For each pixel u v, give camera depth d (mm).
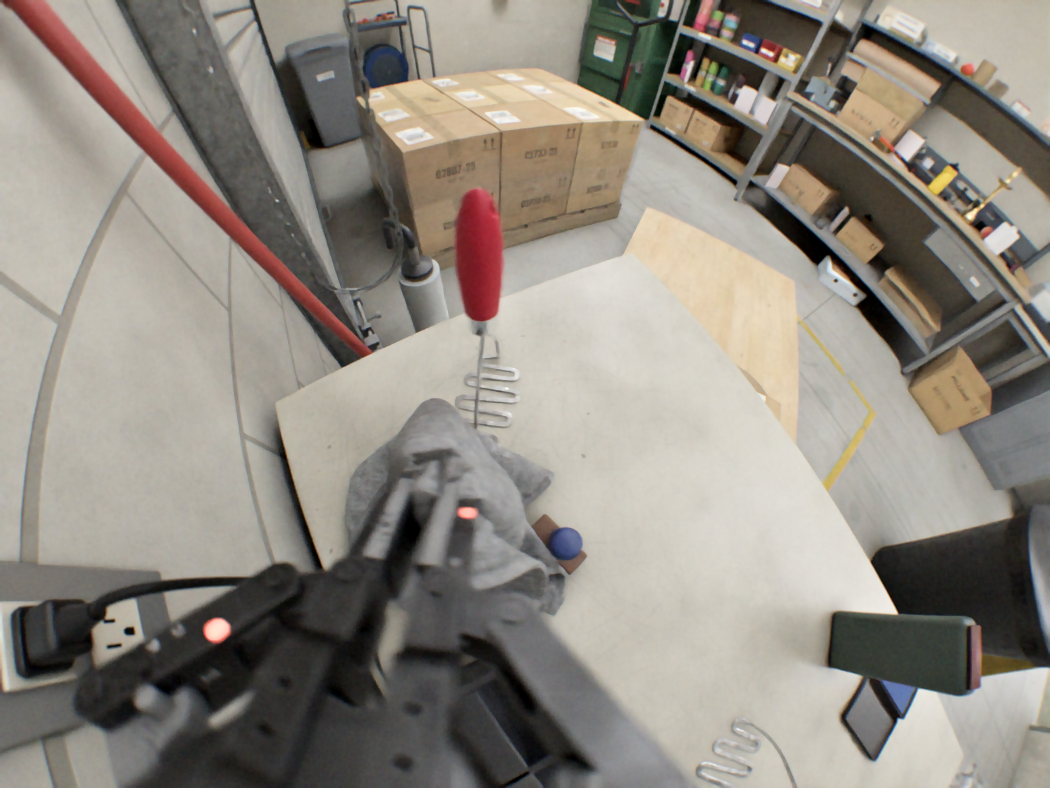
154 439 164
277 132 884
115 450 127
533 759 193
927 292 1590
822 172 1902
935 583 681
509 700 246
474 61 2314
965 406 1186
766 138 1821
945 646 153
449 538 92
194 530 169
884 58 992
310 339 750
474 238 171
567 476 359
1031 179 706
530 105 1210
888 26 842
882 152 1120
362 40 1736
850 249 1702
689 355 447
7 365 67
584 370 420
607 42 2236
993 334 1239
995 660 586
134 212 187
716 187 2214
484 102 1197
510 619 65
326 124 1892
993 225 904
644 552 328
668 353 445
